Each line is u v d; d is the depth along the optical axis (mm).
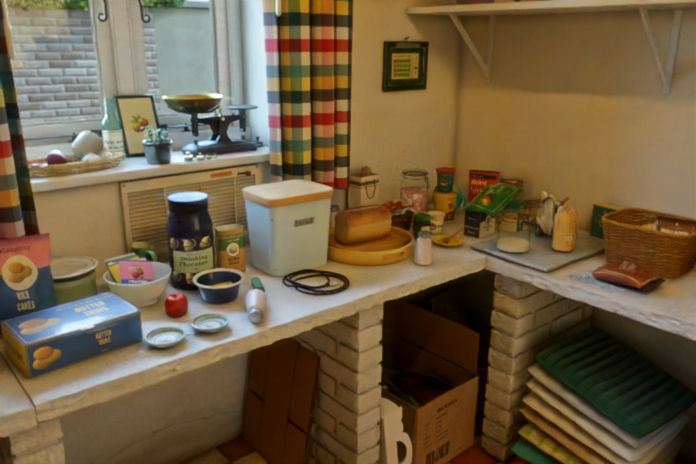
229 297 1723
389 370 2413
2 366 1393
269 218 1859
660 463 2039
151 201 1952
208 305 1718
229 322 1616
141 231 1946
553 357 2087
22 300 1513
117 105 2036
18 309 1513
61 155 1771
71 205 1812
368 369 1926
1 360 1419
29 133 1923
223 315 1601
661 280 1851
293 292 1810
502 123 2624
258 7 2172
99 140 1899
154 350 1468
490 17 2567
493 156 2692
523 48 2481
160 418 2175
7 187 1547
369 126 2483
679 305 1737
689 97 2046
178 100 1978
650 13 2090
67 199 1801
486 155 2719
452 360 2371
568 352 2127
